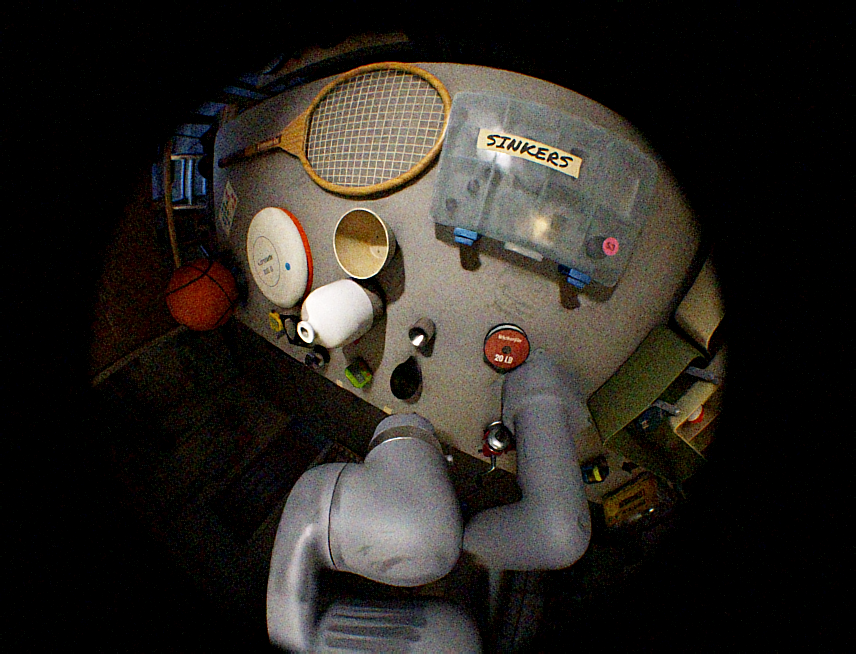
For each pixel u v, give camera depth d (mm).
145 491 1075
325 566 71
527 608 1067
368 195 267
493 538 150
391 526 77
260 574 1218
